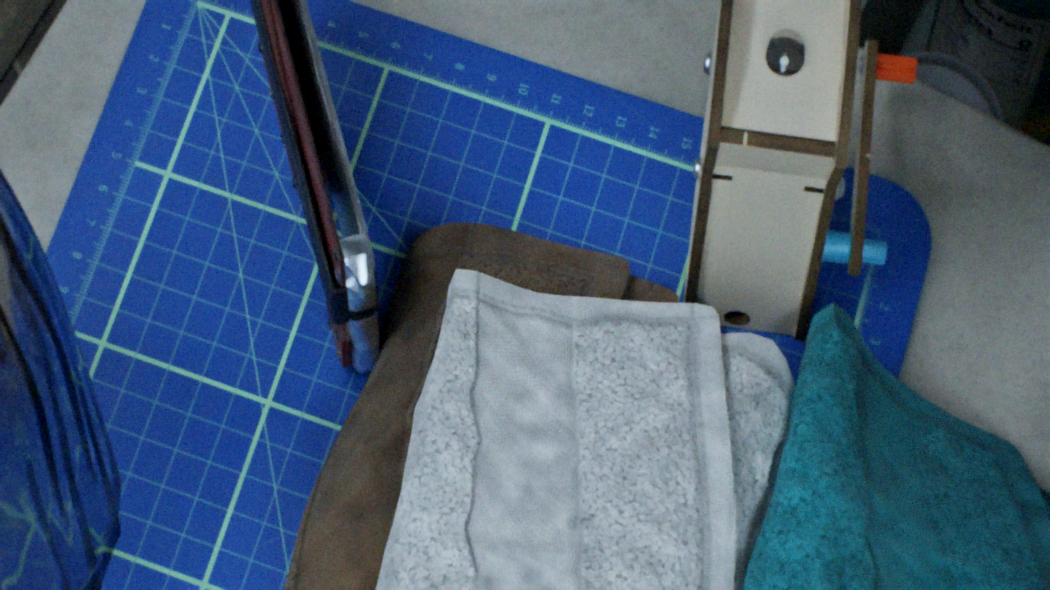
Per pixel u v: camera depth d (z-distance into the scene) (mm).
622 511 658
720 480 664
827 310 716
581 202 773
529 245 741
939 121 785
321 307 761
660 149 779
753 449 681
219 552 732
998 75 1110
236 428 746
